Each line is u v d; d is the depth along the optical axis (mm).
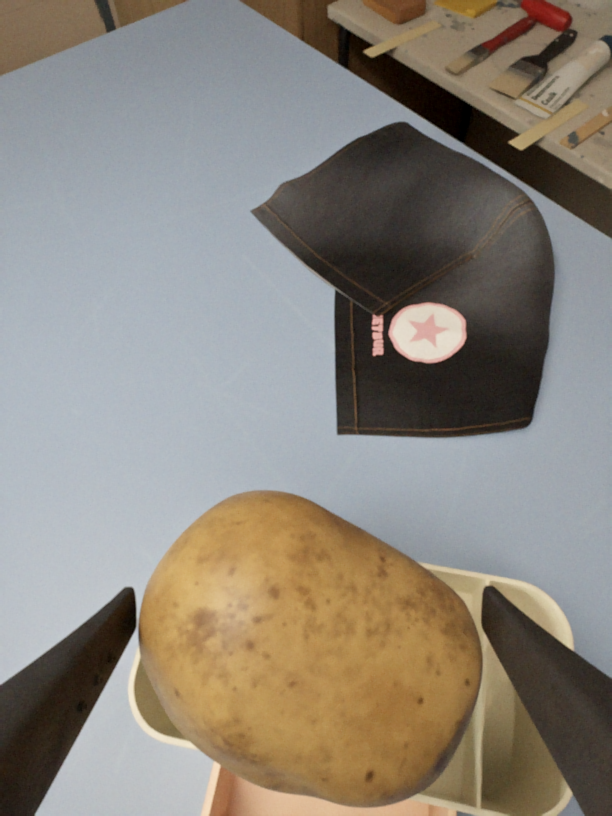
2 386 488
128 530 421
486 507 423
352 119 665
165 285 541
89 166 633
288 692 135
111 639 141
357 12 1026
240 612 137
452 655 151
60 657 122
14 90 711
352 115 668
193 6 805
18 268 557
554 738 114
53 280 548
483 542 410
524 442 449
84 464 449
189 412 470
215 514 156
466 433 448
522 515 419
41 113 685
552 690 115
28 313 528
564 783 263
